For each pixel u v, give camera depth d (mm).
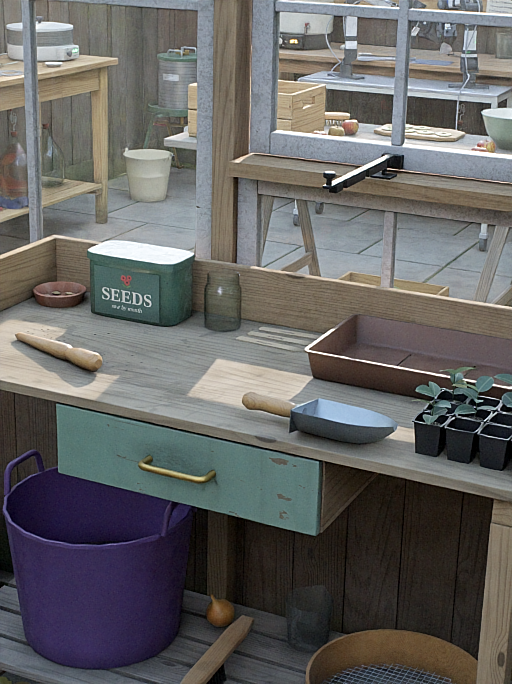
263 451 2072
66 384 2257
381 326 2469
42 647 2563
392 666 2555
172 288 2538
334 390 2259
